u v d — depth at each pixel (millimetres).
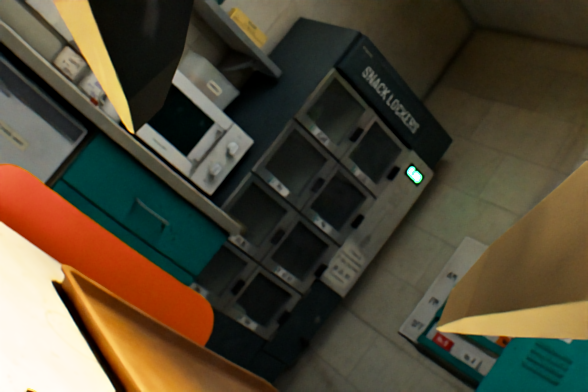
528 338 1697
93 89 2233
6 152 1699
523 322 99
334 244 2549
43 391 419
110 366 565
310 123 2417
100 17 102
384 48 3161
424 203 2878
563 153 2617
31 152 1739
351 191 2727
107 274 875
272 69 2557
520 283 103
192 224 2021
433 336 2368
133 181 1897
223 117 2296
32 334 503
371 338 2534
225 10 2683
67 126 1788
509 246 118
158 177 1964
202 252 2052
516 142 2806
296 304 2487
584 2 2673
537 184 2591
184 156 2231
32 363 450
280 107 2479
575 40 2946
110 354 571
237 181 2319
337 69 2497
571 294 87
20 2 2230
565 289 89
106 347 580
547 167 2619
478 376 2118
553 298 90
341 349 2576
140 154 1878
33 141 1739
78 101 1760
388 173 2656
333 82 2683
